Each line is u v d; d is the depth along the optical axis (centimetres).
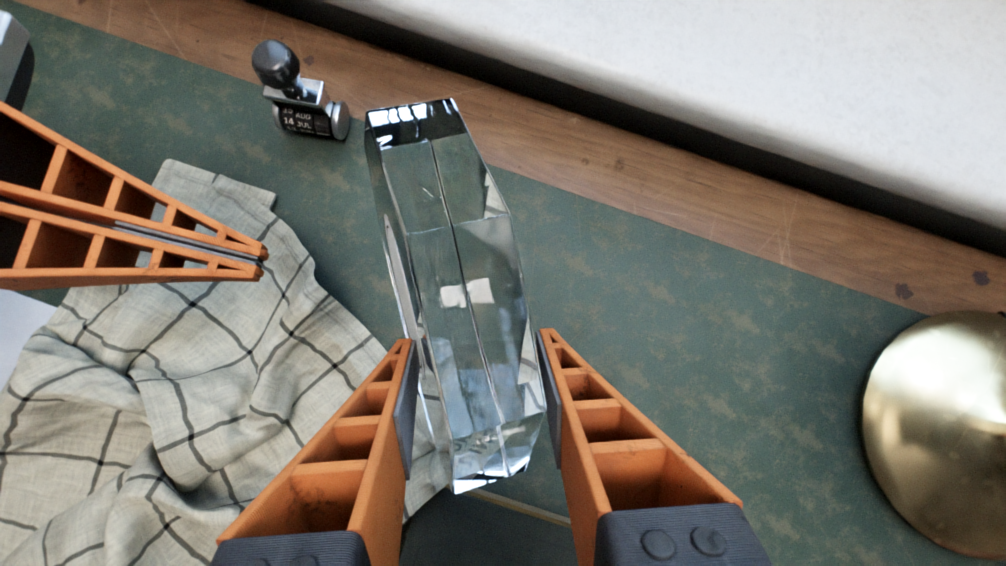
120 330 29.6
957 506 30.1
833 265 33.8
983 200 27.5
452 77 35.4
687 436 32.1
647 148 34.8
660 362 32.7
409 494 28.3
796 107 27.7
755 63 28.1
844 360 32.9
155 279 14.2
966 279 33.8
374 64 35.4
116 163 34.2
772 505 31.6
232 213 32.6
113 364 29.7
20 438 28.4
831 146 27.7
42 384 27.0
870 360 32.9
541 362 12.8
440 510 28.9
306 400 31.9
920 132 27.6
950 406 30.5
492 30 28.3
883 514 31.6
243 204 32.8
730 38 28.3
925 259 33.9
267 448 31.6
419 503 28.0
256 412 28.4
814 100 27.8
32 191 12.5
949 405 30.5
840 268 33.8
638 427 9.5
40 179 14.4
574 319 33.1
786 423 32.3
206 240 14.0
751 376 32.7
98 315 30.1
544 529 28.8
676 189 34.4
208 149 34.4
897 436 30.8
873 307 33.4
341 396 32.0
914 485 30.4
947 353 31.3
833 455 32.0
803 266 33.8
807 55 28.2
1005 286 33.7
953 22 28.5
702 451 32.0
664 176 34.5
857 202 37.1
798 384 32.6
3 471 29.1
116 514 25.8
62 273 12.6
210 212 32.3
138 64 35.2
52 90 34.8
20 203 14.0
